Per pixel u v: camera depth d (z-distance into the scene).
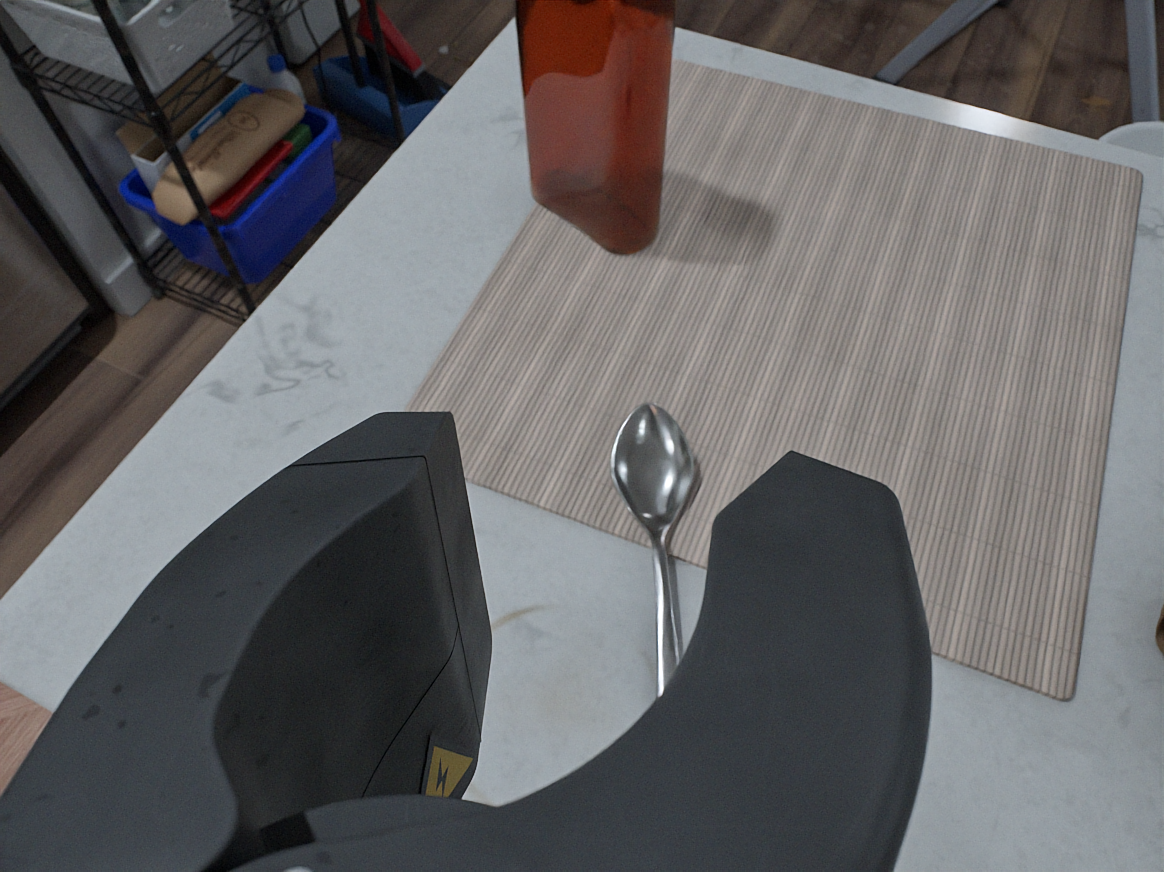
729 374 0.498
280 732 0.103
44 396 1.646
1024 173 0.579
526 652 0.419
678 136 0.605
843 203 0.568
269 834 0.091
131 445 1.585
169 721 0.087
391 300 0.537
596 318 0.521
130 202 1.556
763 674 0.089
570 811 0.077
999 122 0.612
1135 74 1.610
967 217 0.559
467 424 0.483
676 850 0.074
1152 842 0.370
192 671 0.092
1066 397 0.485
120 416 1.619
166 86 1.286
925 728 0.086
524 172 0.595
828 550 0.108
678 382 0.495
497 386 0.496
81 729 0.087
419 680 0.138
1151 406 0.486
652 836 0.075
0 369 1.492
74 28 1.228
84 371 1.675
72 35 1.247
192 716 0.087
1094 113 2.008
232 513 0.116
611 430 0.479
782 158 0.591
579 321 0.520
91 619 0.432
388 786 0.137
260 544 0.109
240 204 1.528
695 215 0.564
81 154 1.519
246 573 0.104
